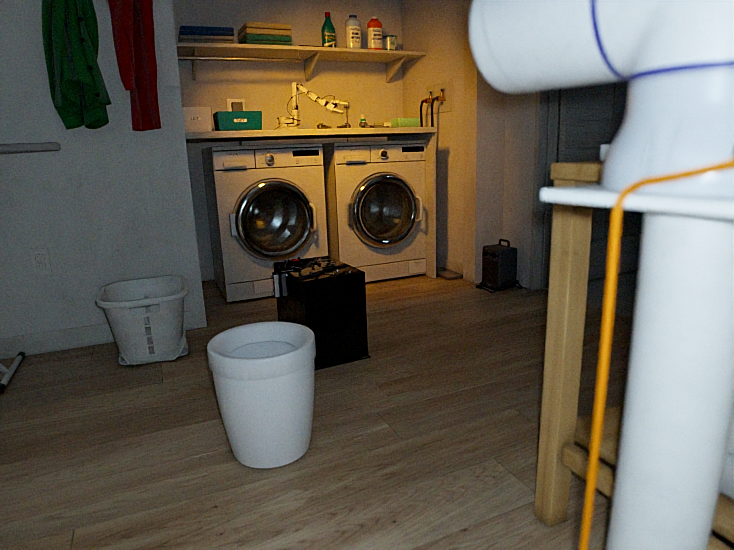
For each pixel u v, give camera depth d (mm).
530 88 620
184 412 1581
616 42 481
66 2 1786
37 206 2002
